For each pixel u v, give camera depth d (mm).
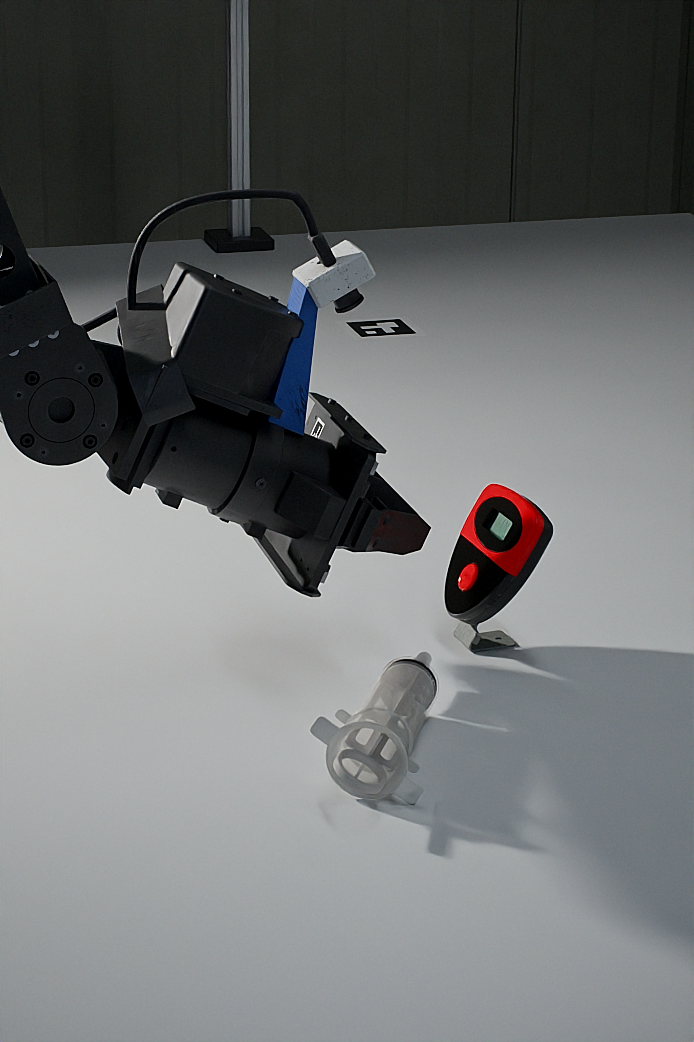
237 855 1028
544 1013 904
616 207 3148
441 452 1598
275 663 1238
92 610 1309
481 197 3082
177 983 923
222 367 1141
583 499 1504
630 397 1734
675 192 3151
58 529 1439
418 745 1140
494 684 1213
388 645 1263
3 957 941
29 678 1215
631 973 934
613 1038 887
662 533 1442
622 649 1261
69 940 955
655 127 3124
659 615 1309
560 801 1082
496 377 1783
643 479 1545
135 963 938
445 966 938
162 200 2949
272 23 2912
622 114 3102
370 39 2958
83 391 1120
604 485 1532
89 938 956
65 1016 899
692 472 1561
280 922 971
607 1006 909
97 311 1971
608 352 1857
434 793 1089
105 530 1438
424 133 3025
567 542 1425
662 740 1148
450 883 1005
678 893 998
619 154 3121
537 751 1135
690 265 2160
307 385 1177
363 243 2238
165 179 2940
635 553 1407
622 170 3131
